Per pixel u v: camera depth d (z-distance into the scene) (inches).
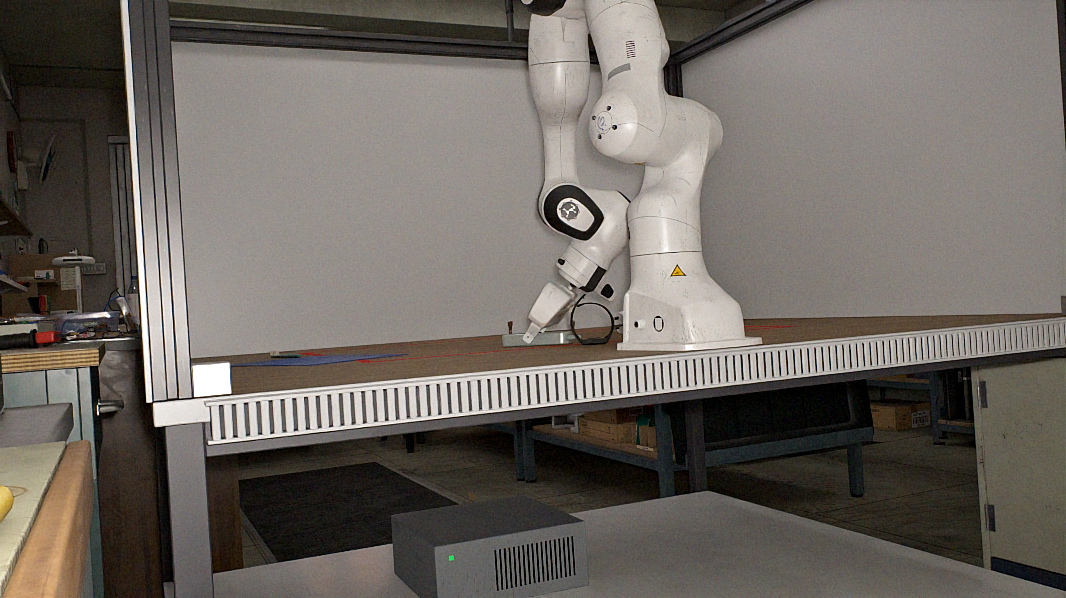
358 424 39.22
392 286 93.62
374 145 93.30
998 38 68.01
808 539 82.69
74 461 16.41
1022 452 78.09
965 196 71.50
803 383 50.96
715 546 82.34
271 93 89.30
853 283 83.19
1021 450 78.17
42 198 294.61
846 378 52.21
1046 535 76.48
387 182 93.73
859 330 58.53
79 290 175.94
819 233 86.94
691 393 47.96
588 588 72.62
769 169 93.18
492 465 184.10
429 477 175.25
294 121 90.12
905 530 116.62
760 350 47.86
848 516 125.50
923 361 52.47
